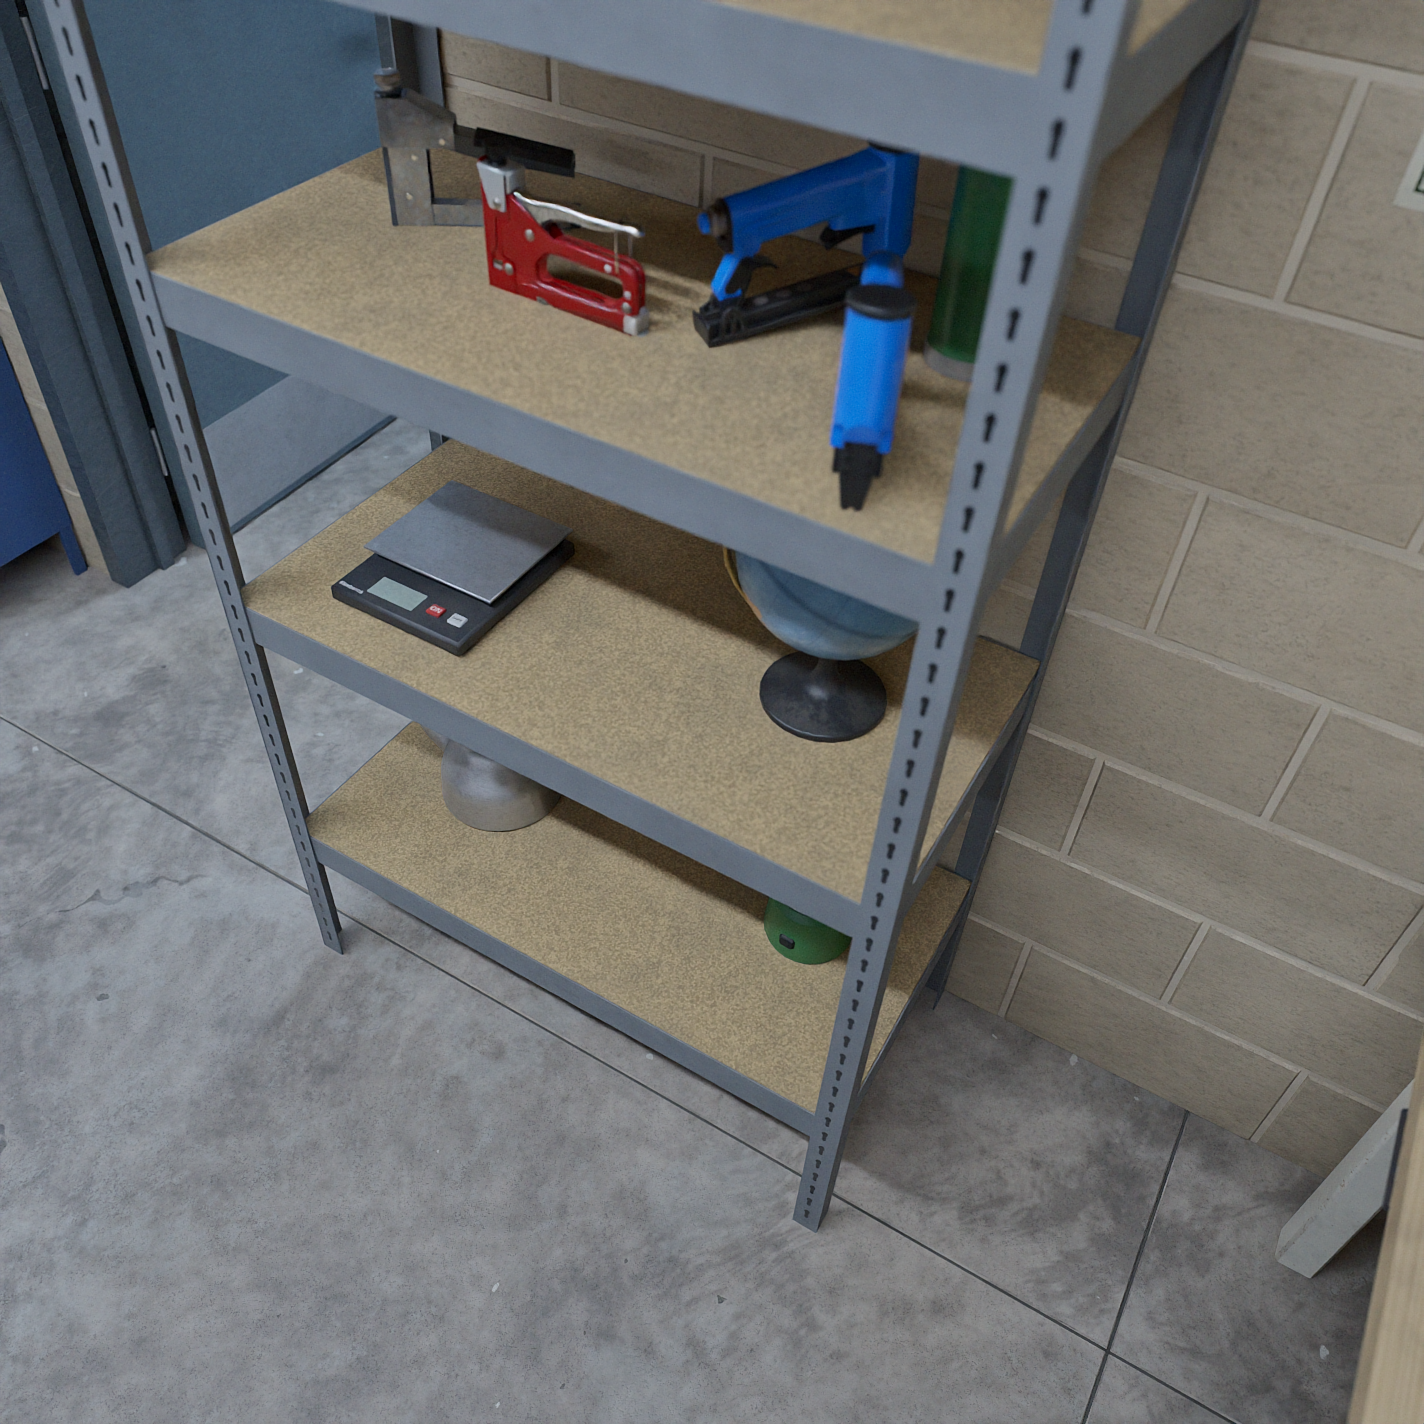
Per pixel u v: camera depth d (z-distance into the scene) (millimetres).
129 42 2142
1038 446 1074
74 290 2267
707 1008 1662
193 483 1409
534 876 1803
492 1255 1714
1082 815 1663
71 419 2385
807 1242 1747
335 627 1508
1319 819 1469
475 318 1187
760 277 1275
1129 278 1197
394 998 1991
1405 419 1154
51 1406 1558
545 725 1408
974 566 925
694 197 1397
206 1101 1853
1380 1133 1519
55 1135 1806
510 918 1749
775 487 1012
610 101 1378
